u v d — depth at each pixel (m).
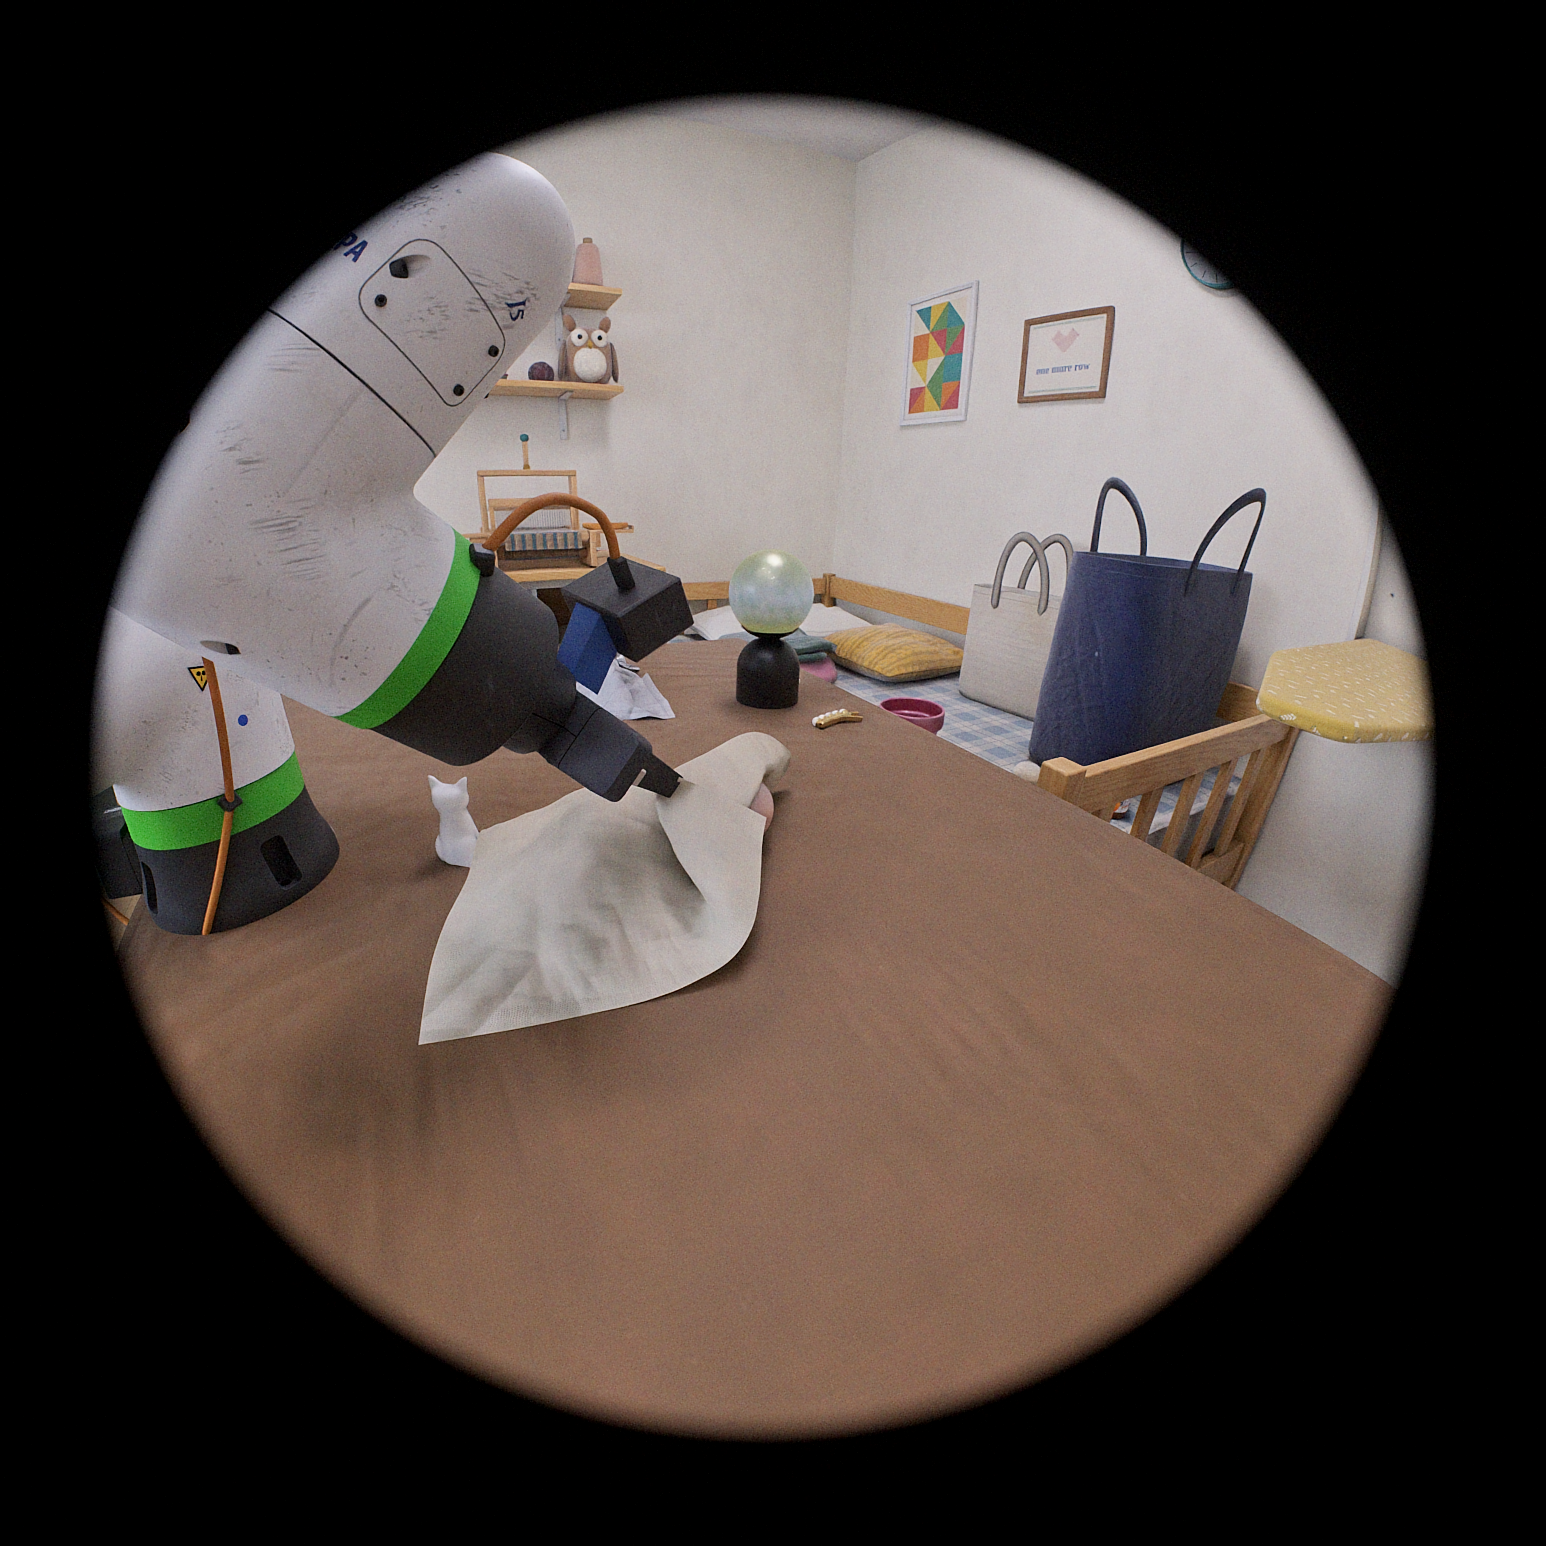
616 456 2.092
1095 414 1.475
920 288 1.902
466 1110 0.269
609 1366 0.176
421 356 0.181
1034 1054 0.311
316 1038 0.296
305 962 0.347
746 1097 0.286
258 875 0.377
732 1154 0.258
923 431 2.049
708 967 0.358
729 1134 0.267
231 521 0.164
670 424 2.132
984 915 0.422
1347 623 1.055
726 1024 0.328
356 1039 0.299
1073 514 1.605
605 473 2.099
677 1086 0.290
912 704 1.310
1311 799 1.183
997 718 1.577
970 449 1.882
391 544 0.211
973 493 1.911
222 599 0.174
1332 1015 0.321
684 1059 0.305
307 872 0.410
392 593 0.213
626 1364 0.177
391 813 0.523
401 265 0.159
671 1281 0.207
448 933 0.382
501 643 0.257
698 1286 0.206
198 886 0.351
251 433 0.157
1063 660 1.183
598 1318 0.192
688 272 1.932
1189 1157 0.249
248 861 0.371
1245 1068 0.293
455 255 0.168
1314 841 1.187
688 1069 0.300
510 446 1.918
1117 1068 0.300
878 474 2.309
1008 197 1.494
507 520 0.253
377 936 0.375
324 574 0.192
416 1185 0.232
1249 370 1.098
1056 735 1.233
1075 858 0.494
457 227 0.163
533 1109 0.273
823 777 0.624
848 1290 0.206
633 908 0.398
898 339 2.054
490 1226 0.220
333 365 0.163
